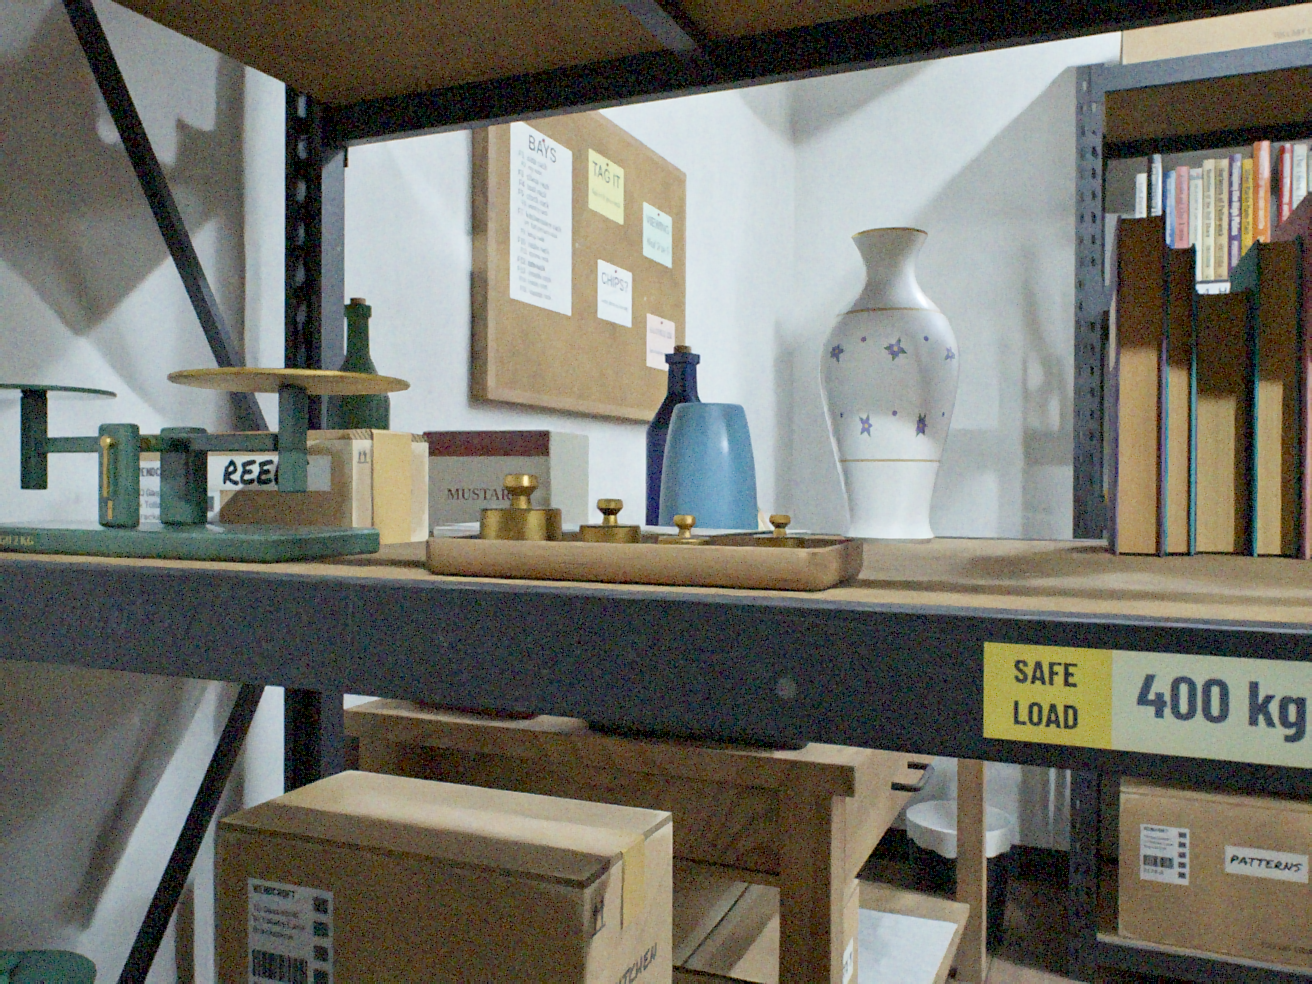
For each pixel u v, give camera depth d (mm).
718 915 1707
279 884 1014
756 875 1264
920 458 874
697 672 456
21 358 1016
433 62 1117
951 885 2620
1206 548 764
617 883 951
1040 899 2962
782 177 3258
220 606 563
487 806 1087
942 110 3192
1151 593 495
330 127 1252
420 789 1147
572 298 1958
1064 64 3055
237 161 1260
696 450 861
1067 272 3056
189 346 1198
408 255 1562
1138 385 744
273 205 1314
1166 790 2485
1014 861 3117
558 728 1301
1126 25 921
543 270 1858
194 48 1201
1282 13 2341
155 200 1061
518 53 1093
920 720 419
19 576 625
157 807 1163
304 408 699
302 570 598
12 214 1006
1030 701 402
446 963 943
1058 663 398
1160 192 2454
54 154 1045
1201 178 2415
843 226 3313
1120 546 747
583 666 478
